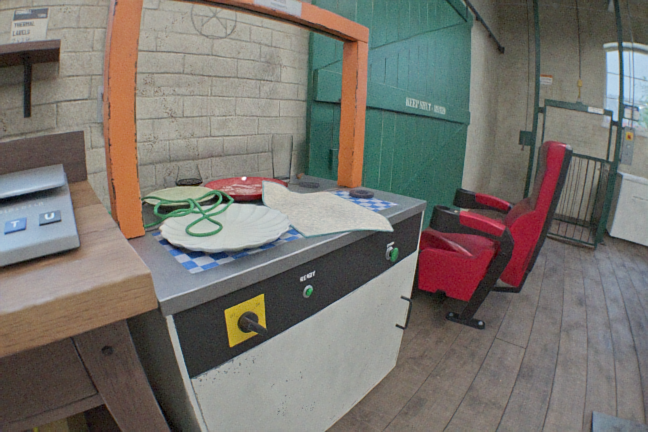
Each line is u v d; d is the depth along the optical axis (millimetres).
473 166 3676
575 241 2694
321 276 634
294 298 585
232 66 1039
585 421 759
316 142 1358
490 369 1192
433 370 1234
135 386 327
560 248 2613
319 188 1067
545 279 2007
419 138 2122
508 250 1338
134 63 476
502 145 4438
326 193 978
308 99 1287
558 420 817
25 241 251
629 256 2318
